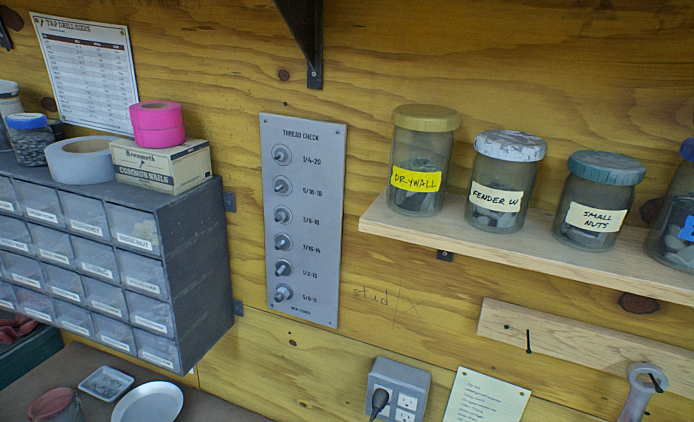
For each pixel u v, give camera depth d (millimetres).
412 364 784
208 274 796
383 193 610
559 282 620
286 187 717
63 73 817
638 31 475
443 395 786
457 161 605
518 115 553
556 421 716
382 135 631
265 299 862
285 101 669
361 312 782
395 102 605
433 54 562
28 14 794
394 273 721
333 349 845
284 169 707
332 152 661
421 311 731
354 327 802
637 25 474
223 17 652
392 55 581
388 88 601
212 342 856
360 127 639
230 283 873
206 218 756
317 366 882
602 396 667
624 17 475
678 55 472
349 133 650
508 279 648
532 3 500
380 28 573
